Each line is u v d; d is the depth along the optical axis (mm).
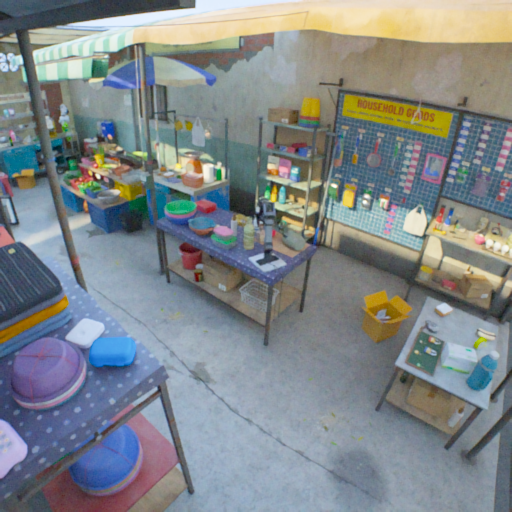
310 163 3548
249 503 1644
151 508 1459
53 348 912
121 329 1161
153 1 535
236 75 4086
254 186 4687
